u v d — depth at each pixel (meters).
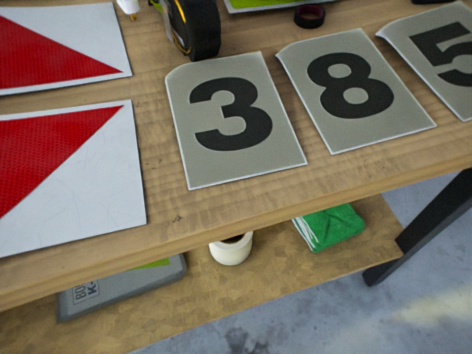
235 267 0.846
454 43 0.446
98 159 0.346
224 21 0.489
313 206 0.340
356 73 0.416
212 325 1.050
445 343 1.038
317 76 0.412
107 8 0.499
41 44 0.444
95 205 0.316
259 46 0.458
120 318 0.781
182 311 0.788
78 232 0.301
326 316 1.068
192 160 0.346
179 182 0.334
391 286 1.123
